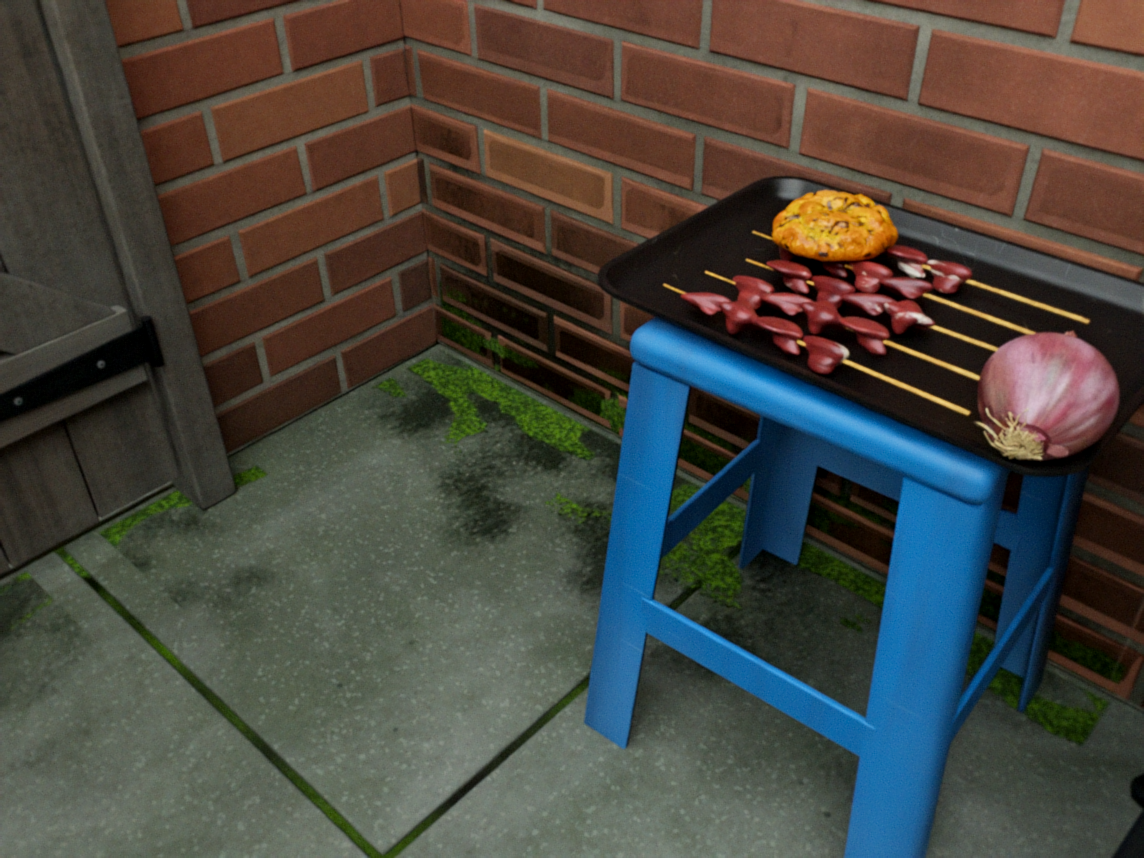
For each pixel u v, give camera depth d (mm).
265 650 1147
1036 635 994
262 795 1003
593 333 1371
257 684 1110
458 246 1482
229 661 1136
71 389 1127
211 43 1168
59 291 1092
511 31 1224
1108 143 836
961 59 885
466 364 1584
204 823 981
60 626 1180
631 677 979
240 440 1417
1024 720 1054
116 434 1217
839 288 795
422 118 1407
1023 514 985
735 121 1069
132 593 1219
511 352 1510
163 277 1158
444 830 970
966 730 1046
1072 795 986
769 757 1026
